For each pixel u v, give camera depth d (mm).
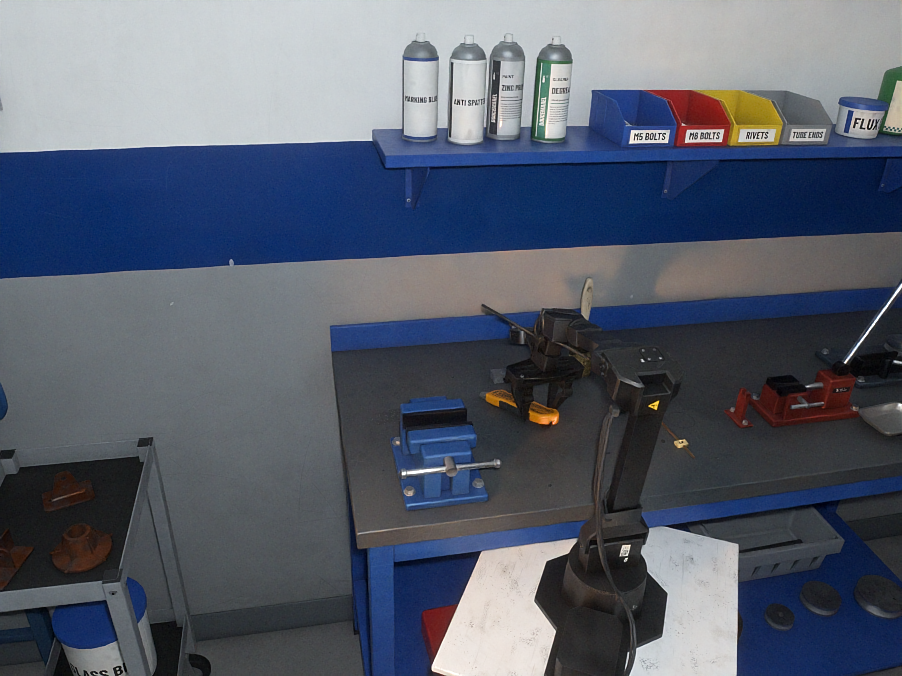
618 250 1664
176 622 1730
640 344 1048
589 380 1533
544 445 1330
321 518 1852
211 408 1639
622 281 1706
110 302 1477
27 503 1379
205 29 1281
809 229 1746
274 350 1604
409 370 1548
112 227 1408
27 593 1149
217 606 1921
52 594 1160
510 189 1542
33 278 1421
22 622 1815
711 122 1420
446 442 1167
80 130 1315
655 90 1470
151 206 1405
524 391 1320
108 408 1586
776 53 1520
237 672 1880
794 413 1390
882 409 1433
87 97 1292
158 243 1441
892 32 1550
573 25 1409
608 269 1683
